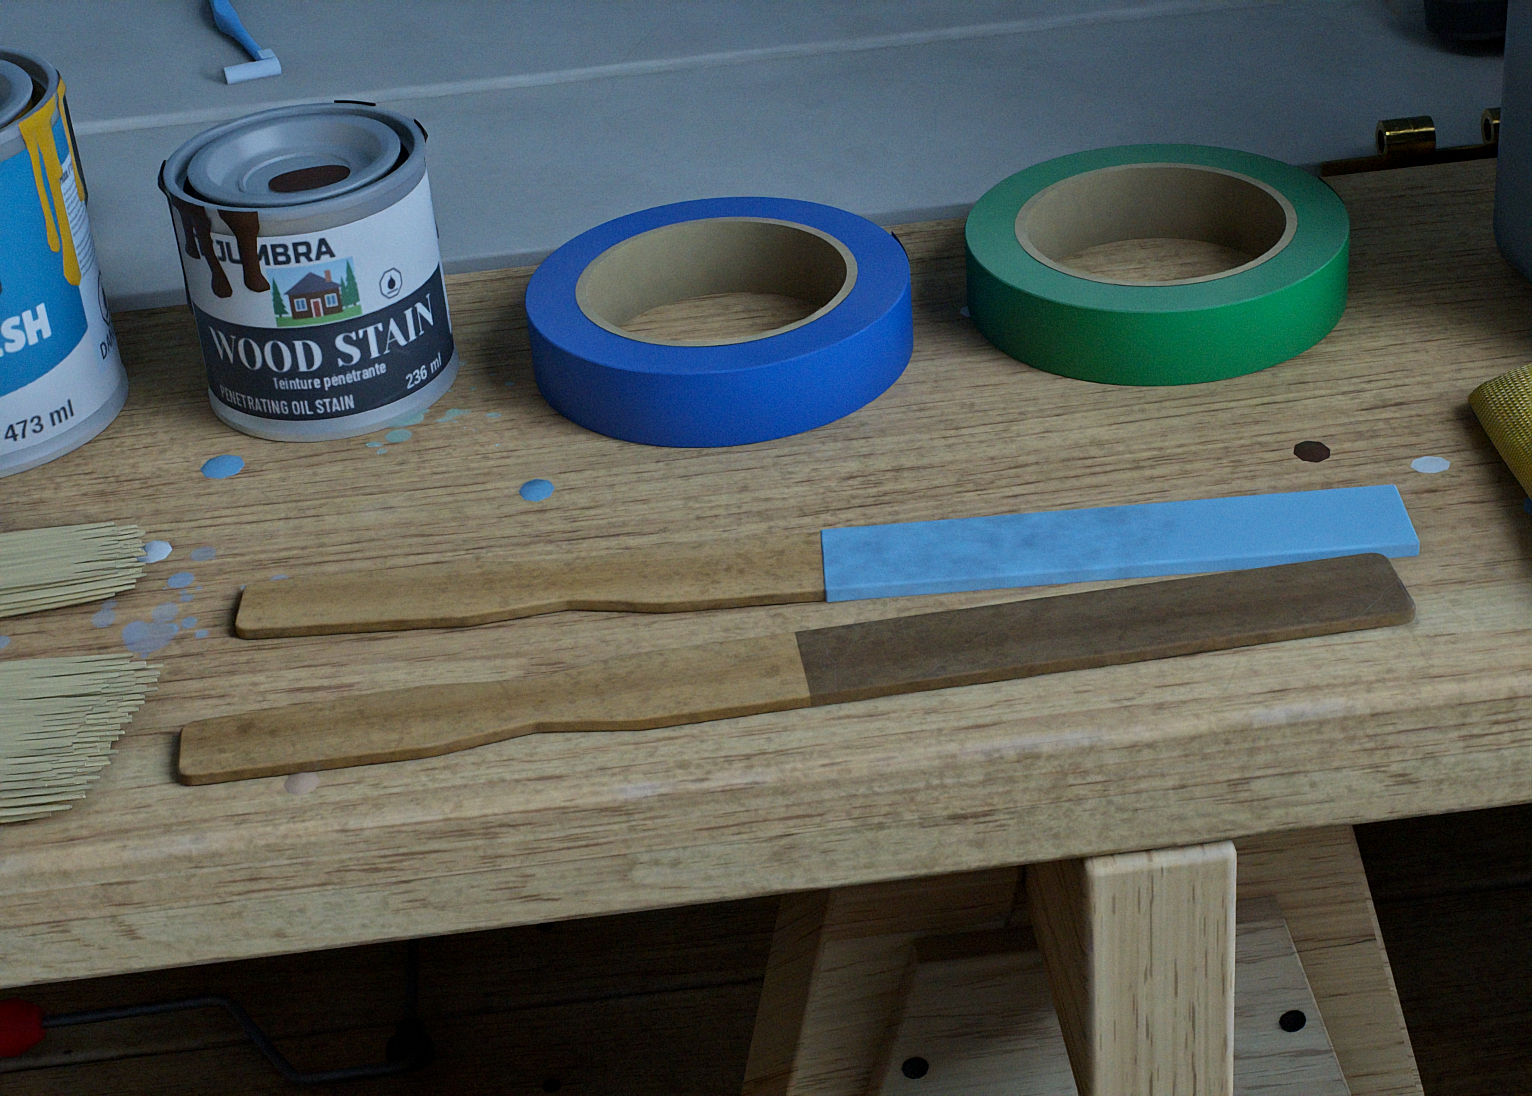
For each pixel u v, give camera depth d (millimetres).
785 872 658
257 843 639
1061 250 852
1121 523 714
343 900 650
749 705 661
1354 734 653
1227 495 730
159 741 672
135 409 817
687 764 648
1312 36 992
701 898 660
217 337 786
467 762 655
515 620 705
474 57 1042
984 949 781
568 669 685
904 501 740
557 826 645
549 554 731
